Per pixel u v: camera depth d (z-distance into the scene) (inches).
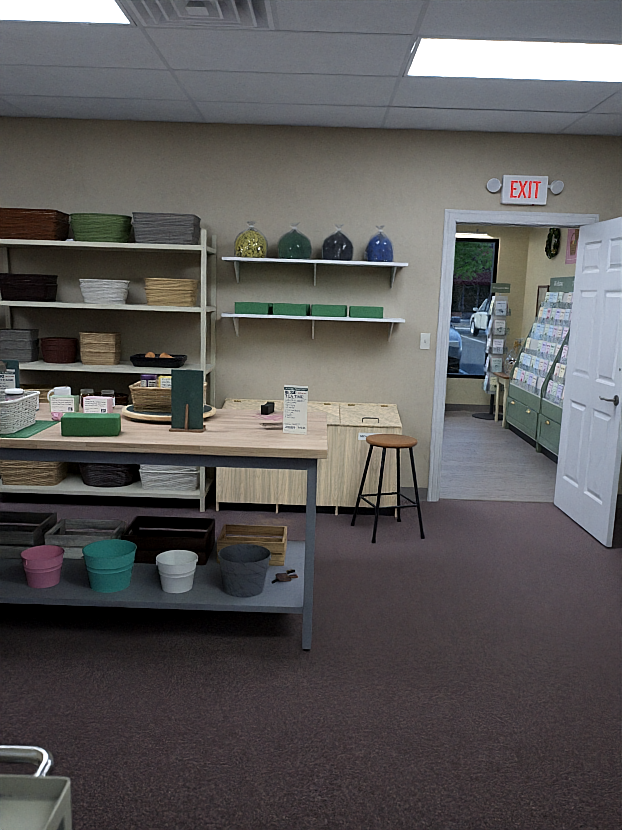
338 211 195.94
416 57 134.71
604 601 142.94
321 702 104.37
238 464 113.83
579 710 104.51
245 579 119.80
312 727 98.29
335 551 165.74
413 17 115.37
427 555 165.13
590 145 192.28
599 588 149.36
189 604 117.96
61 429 114.49
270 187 195.07
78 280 199.90
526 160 193.12
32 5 115.67
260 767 89.68
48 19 121.51
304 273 198.88
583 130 187.54
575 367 195.65
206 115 184.81
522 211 195.39
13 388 128.10
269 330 201.67
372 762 91.35
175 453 111.84
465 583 149.65
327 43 128.66
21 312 201.59
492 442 297.76
